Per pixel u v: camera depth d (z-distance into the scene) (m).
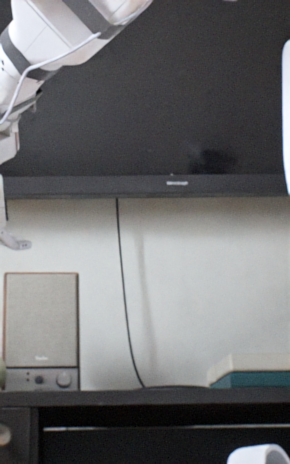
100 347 1.917
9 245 1.478
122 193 1.951
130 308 1.950
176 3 2.133
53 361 1.602
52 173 1.964
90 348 1.916
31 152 1.982
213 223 2.026
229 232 2.018
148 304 1.954
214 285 1.972
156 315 1.945
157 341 1.923
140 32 2.101
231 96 2.041
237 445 1.802
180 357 1.911
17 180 1.957
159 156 1.983
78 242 2.005
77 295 1.659
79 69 2.062
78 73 2.058
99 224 2.022
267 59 2.079
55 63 1.210
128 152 1.985
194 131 2.007
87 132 2.002
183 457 1.792
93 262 1.988
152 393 1.449
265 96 2.042
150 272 1.981
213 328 1.936
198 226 2.023
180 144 1.994
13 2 1.188
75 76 2.055
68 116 2.017
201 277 1.978
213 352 1.916
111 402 1.442
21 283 1.652
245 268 1.987
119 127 2.008
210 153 1.987
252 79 2.058
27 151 1.983
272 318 1.946
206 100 2.036
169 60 2.074
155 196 1.968
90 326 1.934
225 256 1.997
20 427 1.428
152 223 2.024
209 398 1.447
